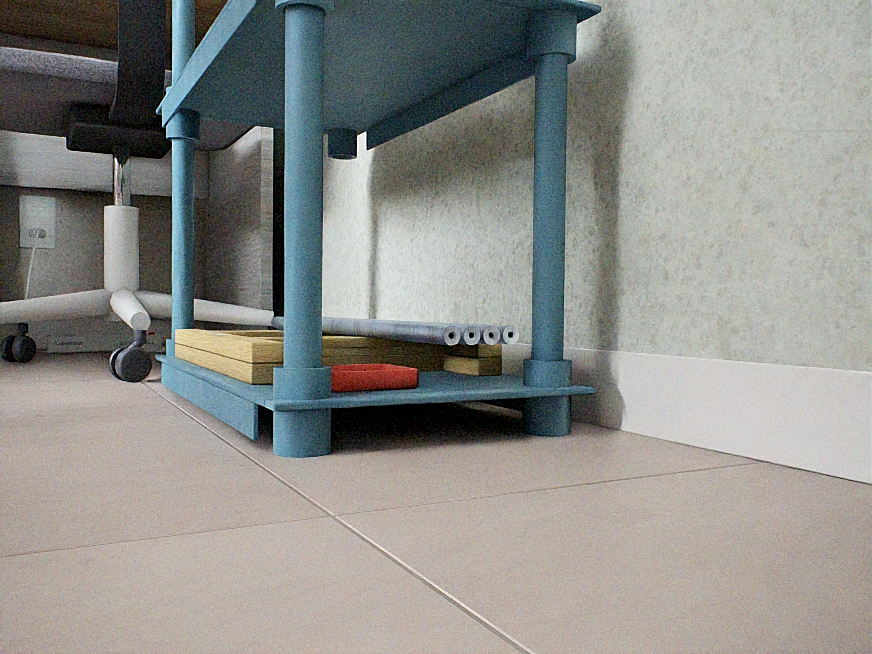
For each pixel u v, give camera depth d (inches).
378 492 17.62
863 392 18.96
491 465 20.76
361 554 13.20
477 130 35.73
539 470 20.18
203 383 29.11
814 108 20.40
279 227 63.99
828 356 20.06
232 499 16.85
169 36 68.79
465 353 30.20
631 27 26.59
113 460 20.93
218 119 40.91
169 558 12.89
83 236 73.92
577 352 28.85
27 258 71.76
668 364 24.74
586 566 12.70
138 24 41.27
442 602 11.09
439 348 31.68
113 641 9.70
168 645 9.60
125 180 50.59
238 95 36.18
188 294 39.31
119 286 50.11
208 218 76.97
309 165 21.70
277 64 31.47
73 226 73.49
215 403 27.24
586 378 28.39
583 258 28.92
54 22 65.64
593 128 28.39
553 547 13.69
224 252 70.71
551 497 17.31
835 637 10.03
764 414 21.52
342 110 38.76
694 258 24.10
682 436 24.22
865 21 19.15
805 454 20.38
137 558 12.87
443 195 38.67
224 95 36.21
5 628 10.05
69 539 13.88
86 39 69.78
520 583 11.88
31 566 12.43
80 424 27.12
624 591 11.59
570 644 9.74
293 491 17.63
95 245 74.43
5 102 46.26
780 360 21.35
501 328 25.74
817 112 20.33
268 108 38.52
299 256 21.70
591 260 28.51
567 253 29.78
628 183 26.74
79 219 73.72
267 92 35.62
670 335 25.01
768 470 20.46
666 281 25.16
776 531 14.82
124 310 44.60
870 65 19.04
